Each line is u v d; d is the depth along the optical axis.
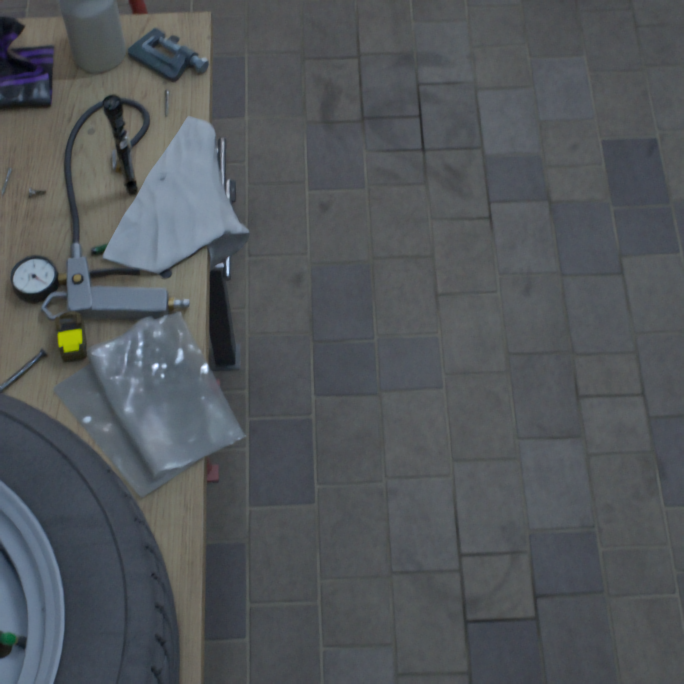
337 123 2.863
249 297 2.641
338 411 2.510
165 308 1.586
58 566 1.274
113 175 1.716
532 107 2.876
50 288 1.607
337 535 2.384
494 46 2.969
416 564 2.354
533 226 2.718
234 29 3.002
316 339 2.590
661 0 3.031
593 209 2.738
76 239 1.648
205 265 1.644
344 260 2.683
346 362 2.563
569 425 2.488
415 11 3.024
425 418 2.500
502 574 2.342
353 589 2.332
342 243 2.704
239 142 2.838
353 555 2.365
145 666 1.224
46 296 1.612
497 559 2.356
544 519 2.394
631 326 2.598
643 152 2.811
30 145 1.743
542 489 2.424
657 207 2.738
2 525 1.313
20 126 1.759
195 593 1.430
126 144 1.617
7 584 1.308
